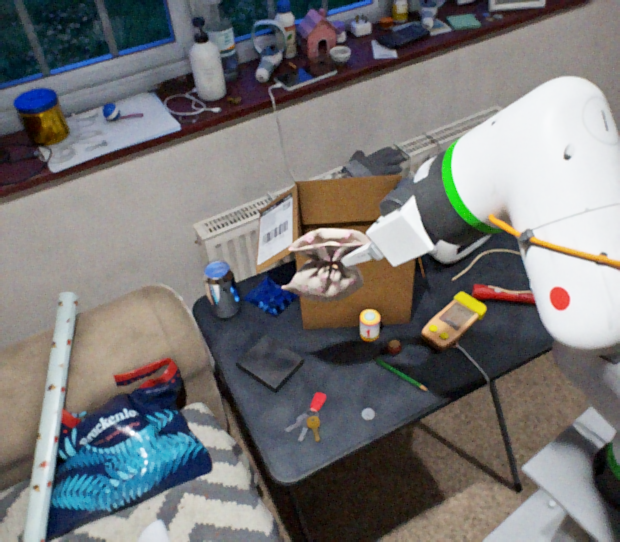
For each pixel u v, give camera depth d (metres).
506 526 1.634
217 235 1.492
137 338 1.375
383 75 1.607
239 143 1.497
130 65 1.445
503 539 1.610
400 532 1.651
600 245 0.457
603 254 0.454
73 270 1.466
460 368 1.157
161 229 1.530
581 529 1.205
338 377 1.157
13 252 1.355
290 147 1.589
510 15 1.707
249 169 1.562
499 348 1.186
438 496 1.718
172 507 1.250
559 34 1.878
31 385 1.303
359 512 1.697
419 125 1.794
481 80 1.818
